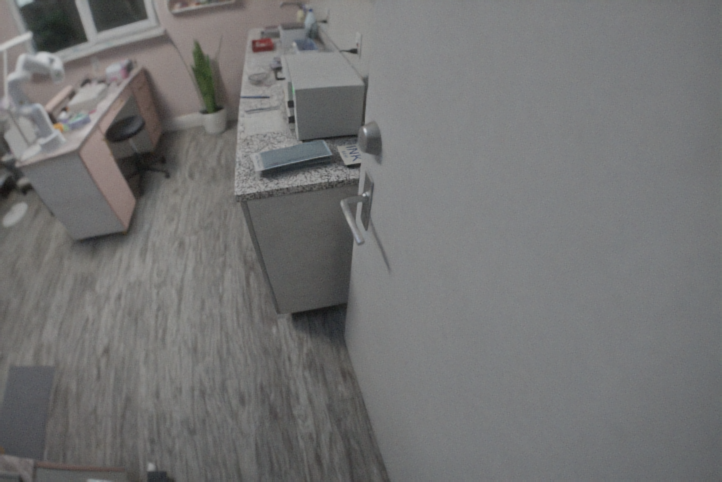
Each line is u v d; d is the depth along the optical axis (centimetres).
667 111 10.0
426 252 42.8
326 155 90.1
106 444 96.4
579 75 14.8
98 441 96.4
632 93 11.7
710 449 7.3
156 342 135.3
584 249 17.3
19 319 128.2
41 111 109.5
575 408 18.2
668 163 10.6
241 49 234.6
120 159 240.2
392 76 41.7
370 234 69.0
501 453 28.3
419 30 31.5
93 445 94.4
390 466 94.0
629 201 13.4
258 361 135.1
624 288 14.3
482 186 27.9
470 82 25.8
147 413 110.6
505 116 22.6
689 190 9.7
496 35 20.7
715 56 6.7
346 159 91.5
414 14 31.4
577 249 17.9
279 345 141.4
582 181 16.7
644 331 12.8
